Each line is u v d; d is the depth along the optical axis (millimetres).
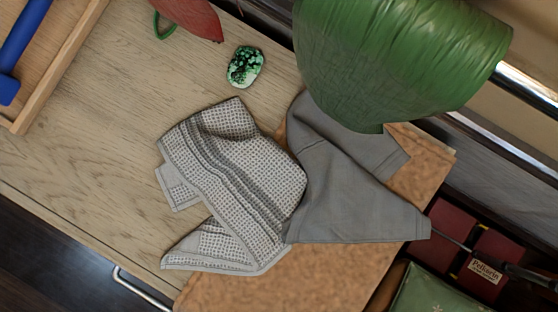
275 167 1041
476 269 1799
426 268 1869
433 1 446
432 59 457
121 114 1088
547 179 916
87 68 1091
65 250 1883
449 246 1802
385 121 748
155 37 1091
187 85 1088
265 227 1055
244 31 1090
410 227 1061
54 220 1086
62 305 1878
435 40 448
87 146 1087
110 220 1083
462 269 1800
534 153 894
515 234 1753
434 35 446
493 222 1783
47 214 1086
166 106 1087
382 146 1075
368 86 596
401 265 1624
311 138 1038
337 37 494
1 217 1888
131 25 1092
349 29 475
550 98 450
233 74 1074
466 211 1833
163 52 1090
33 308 1879
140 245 1081
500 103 790
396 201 1058
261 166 1038
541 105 454
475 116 896
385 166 1074
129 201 1083
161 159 1085
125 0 1094
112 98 1089
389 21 452
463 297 1526
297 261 1073
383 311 1605
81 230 1085
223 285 1074
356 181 1058
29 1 1038
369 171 1074
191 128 1065
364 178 1059
